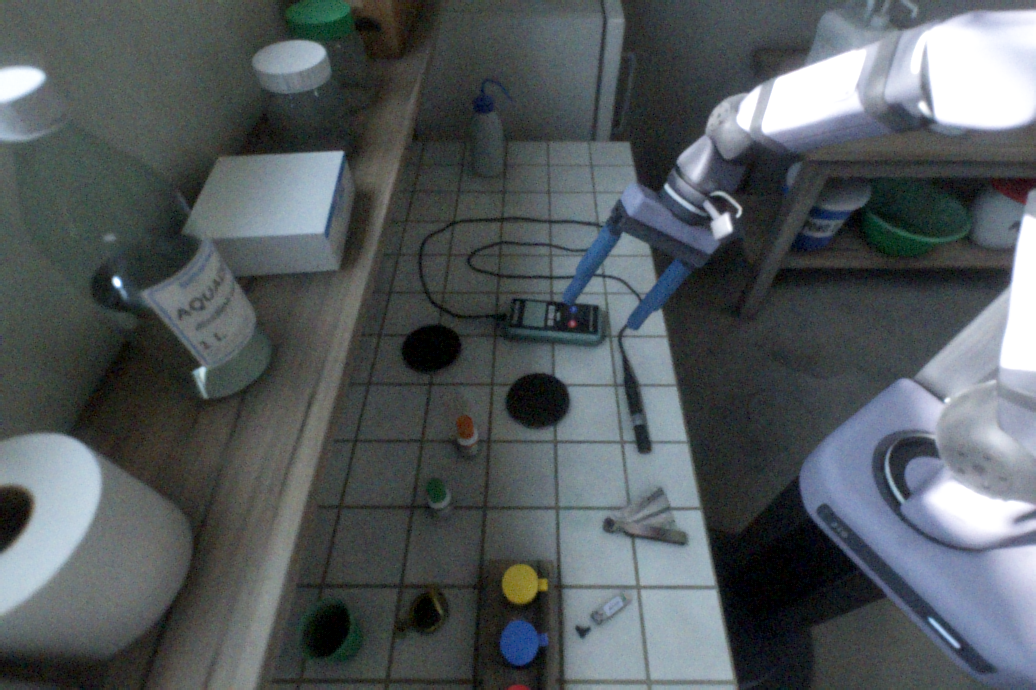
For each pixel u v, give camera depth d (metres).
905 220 2.039
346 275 0.513
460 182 1.176
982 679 0.495
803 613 1.074
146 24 0.490
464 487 0.741
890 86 0.398
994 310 0.533
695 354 1.930
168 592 0.329
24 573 0.253
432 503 0.681
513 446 0.780
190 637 0.322
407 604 0.649
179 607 0.333
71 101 0.411
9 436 0.363
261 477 0.386
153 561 0.314
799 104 0.471
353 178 0.609
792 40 1.767
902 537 0.517
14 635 0.256
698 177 0.575
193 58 0.558
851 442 0.579
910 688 1.302
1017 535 0.467
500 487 0.742
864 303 2.087
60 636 0.276
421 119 1.364
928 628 0.518
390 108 0.705
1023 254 0.370
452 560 0.681
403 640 0.625
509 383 0.849
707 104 1.946
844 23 1.428
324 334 0.468
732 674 0.605
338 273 0.515
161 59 0.510
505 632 0.567
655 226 0.617
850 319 2.035
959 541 0.494
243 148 0.646
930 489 0.501
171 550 0.330
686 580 0.667
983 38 0.344
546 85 1.292
